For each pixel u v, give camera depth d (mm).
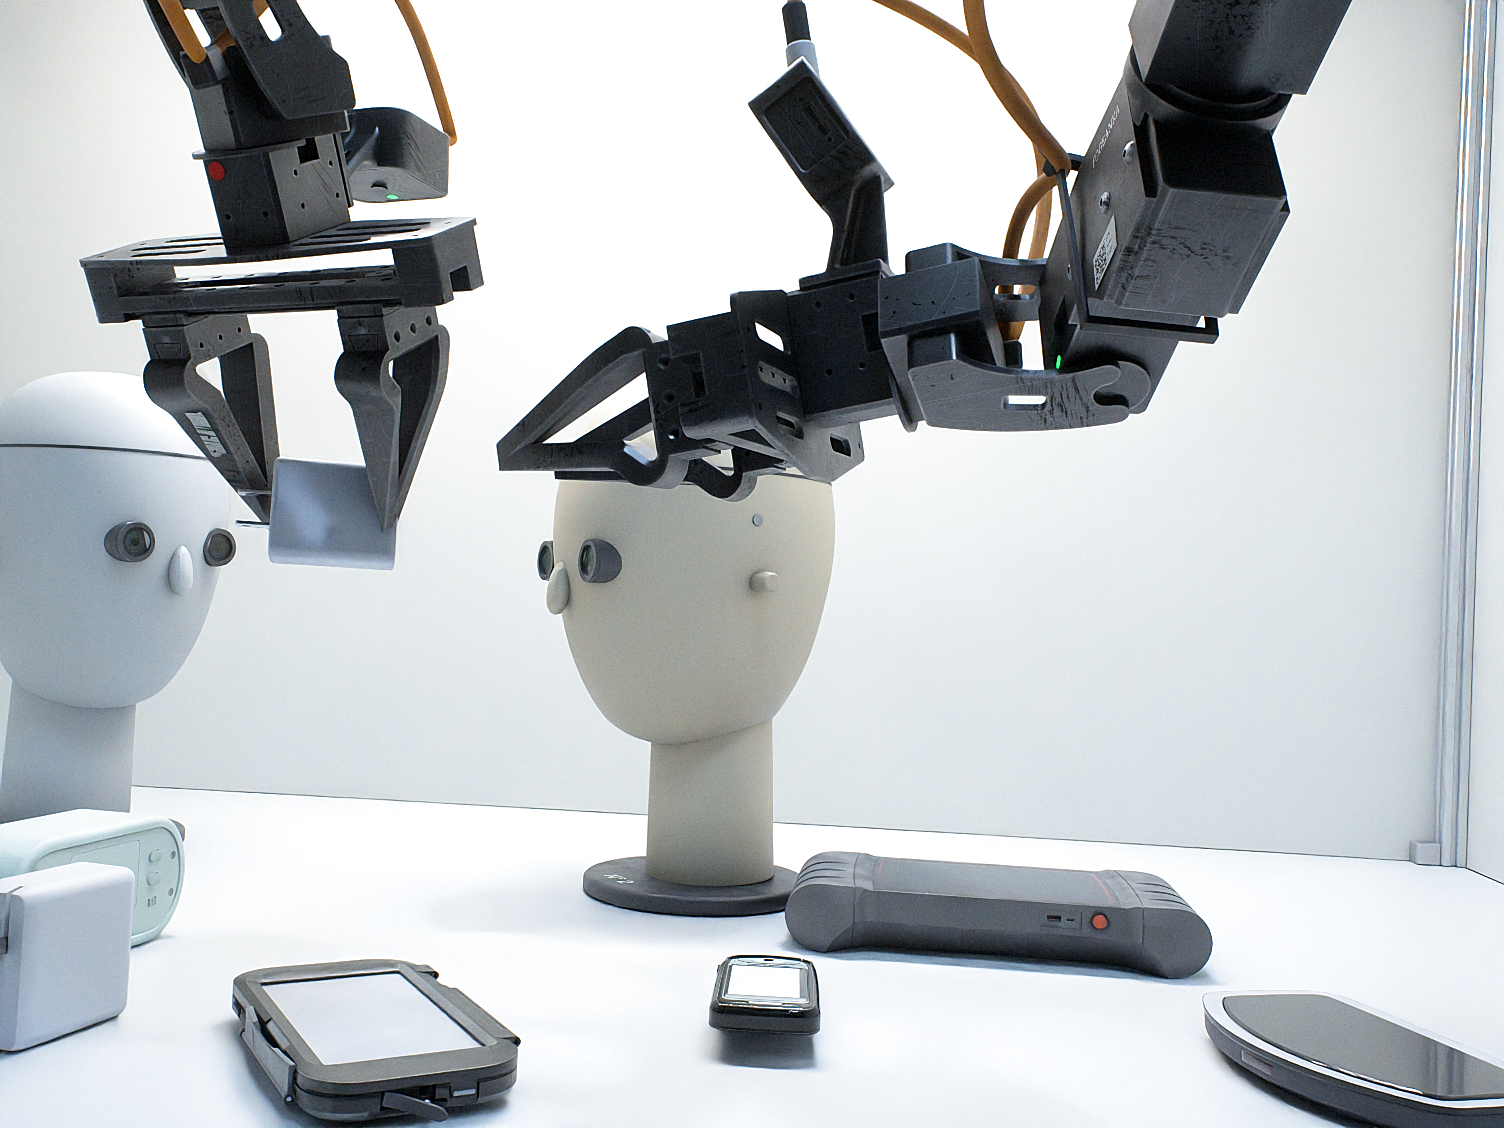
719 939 828
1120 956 804
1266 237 393
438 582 1305
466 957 763
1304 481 1249
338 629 1311
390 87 1322
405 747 1303
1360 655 1241
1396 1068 583
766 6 1298
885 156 1285
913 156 1283
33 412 966
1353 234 1252
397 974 662
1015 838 1250
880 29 1289
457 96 1317
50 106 1347
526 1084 572
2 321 1344
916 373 464
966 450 1272
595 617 891
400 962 670
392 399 527
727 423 447
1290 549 1248
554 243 1306
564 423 512
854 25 1291
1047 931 796
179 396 547
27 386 993
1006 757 1261
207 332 555
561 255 1305
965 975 773
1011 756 1261
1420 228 1248
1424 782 1233
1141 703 1254
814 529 925
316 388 1319
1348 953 871
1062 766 1257
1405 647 1238
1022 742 1260
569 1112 543
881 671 1272
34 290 1343
